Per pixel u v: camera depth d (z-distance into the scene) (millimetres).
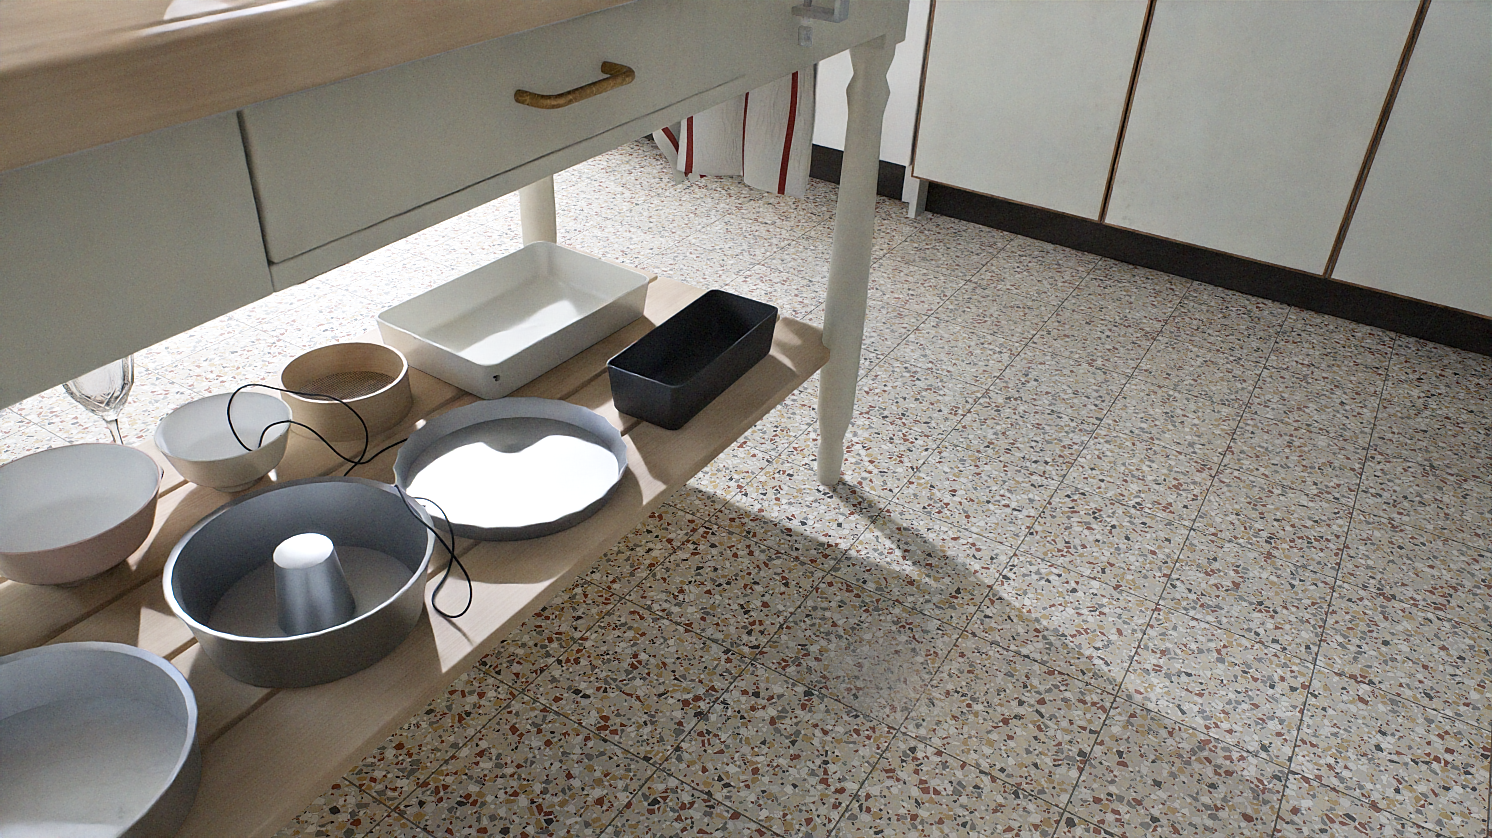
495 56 762
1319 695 1362
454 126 749
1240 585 1532
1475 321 2130
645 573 1497
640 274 1595
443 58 722
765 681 1340
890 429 1828
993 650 1402
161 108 502
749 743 1258
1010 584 1512
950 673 1365
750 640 1398
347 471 1255
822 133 2619
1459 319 2143
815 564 1529
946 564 1541
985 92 2363
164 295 609
